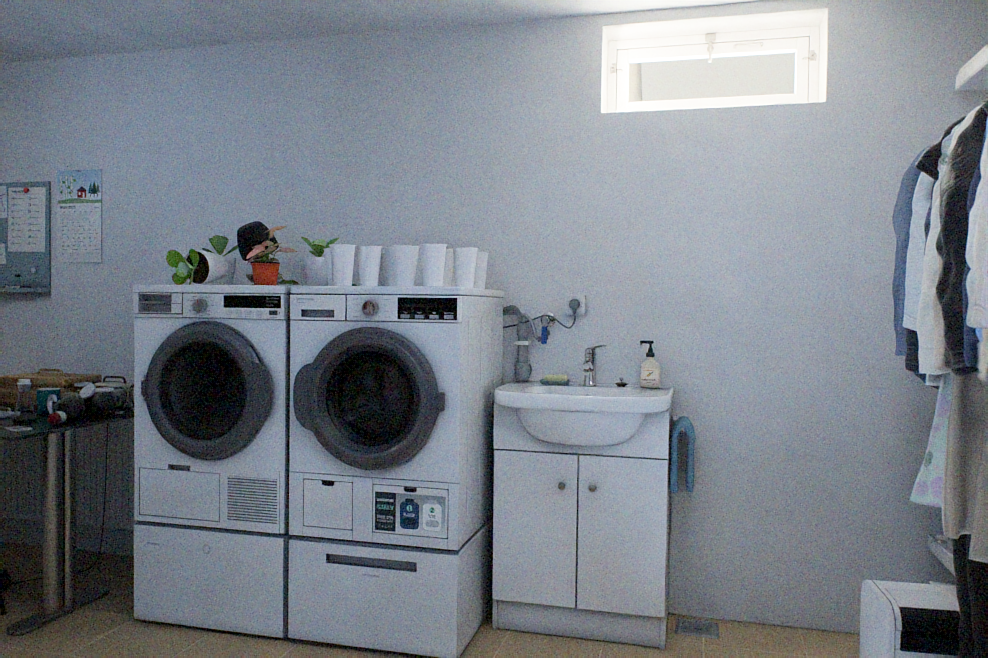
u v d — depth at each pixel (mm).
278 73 3304
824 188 2777
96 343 3563
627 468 2635
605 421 2556
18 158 3649
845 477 2780
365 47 3203
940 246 1674
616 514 2647
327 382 2563
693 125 2885
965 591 1906
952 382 1773
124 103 3498
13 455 3576
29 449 3553
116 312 3532
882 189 2730
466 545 2583
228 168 3374
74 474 2907
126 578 3251
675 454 2659
